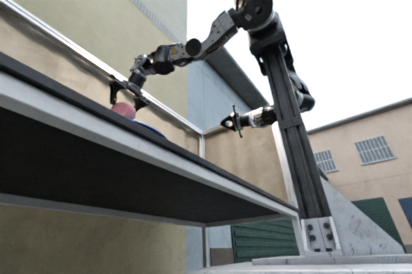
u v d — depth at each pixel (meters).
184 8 3.434
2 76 0.264
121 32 2.022
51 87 0.298
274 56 0.681
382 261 0.309
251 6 0.609
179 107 2.399
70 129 0.331
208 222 1.579
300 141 0.535
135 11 2.315
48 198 0.814
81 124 0.328
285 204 1.097
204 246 1.536
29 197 0.789
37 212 1.076
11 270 0.938
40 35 1.080
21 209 1.031
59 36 1.101
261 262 0.393
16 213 1.012
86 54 1.203
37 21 1.029
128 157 0.506
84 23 1.702
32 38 1.045
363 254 0.382
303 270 0.265
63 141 0.427
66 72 1.126
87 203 0.908
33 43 1.041
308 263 0.355
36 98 0.287
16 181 0.630
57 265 1.072
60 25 1.523
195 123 2.571
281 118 0.588
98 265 1.221
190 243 1.863
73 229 1.178
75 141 0.429
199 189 0.773
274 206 0.971
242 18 0.631
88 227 1.243
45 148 0.452
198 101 2.810
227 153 1.822
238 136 1.818
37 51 1.043
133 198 0.858
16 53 0.965
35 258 1.014
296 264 0.363
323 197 0.451
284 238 3.647
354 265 0.300
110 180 0.650
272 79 0.660
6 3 0.935
